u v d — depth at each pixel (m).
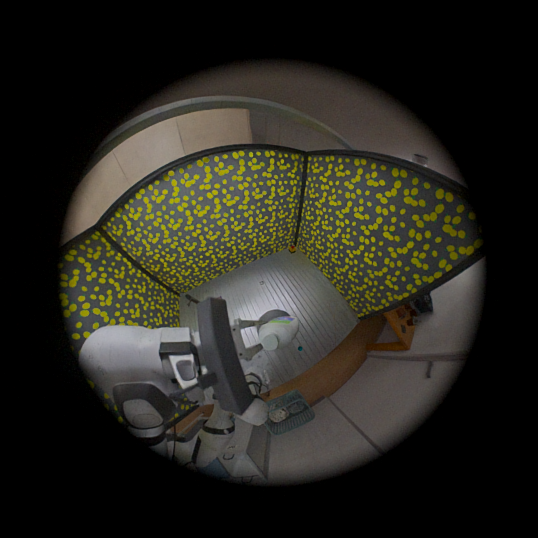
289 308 0.747
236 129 0.223
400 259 0.243
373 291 0.456
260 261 1.069
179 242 0.503
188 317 0.688
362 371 0.610
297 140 0.623
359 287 0.569
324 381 0.727
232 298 0.813
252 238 0.842
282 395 0.662
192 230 0.510
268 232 0.876
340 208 0.475
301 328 0.643
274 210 0.723
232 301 0.795
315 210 0.676
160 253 0.445
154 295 0.460
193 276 0.779
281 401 0.579
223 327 0.079
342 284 0.735
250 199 0.568
